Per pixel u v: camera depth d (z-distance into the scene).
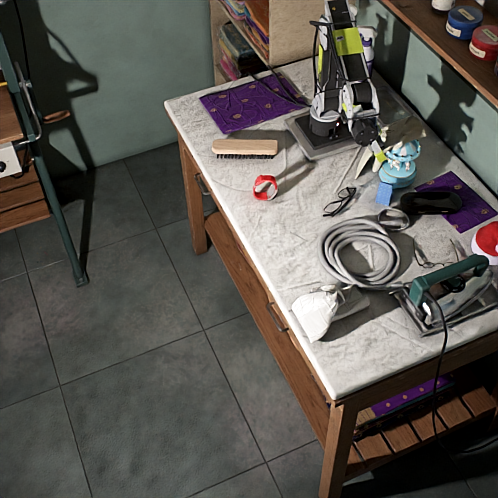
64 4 2.665
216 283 2.823
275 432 2.395
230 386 2.519
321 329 1.676
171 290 2.807
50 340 2.672
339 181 2.058
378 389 1.721
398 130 1.956
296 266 1.855
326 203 2.002
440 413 2.226
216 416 2.442
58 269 2.899
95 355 2.621
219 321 2.702
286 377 2.330
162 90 3.144
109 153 3.275
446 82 2.060
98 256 2.938
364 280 1.803
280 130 2.216
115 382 2.543
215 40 3.017
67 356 2.623
